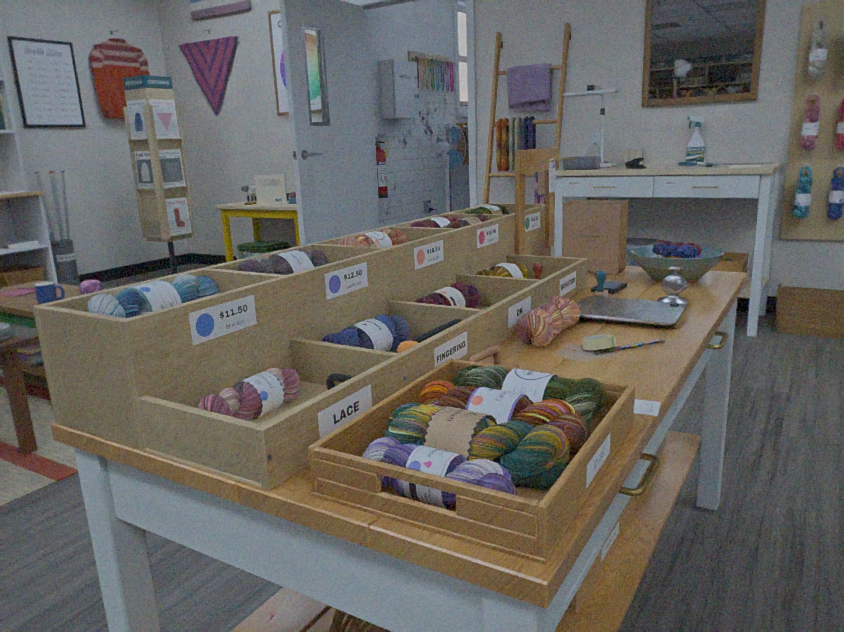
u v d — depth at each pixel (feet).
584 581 4.075
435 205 21.327
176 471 2.705
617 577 4.329
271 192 17.192
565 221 6.039
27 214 16.009
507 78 13.967
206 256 20.747
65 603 5.315
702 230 13.024
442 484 2.078
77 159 17.708
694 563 5.477
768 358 10.248
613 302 4.729
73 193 17.710
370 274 4.064
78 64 17.469
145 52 19.090
